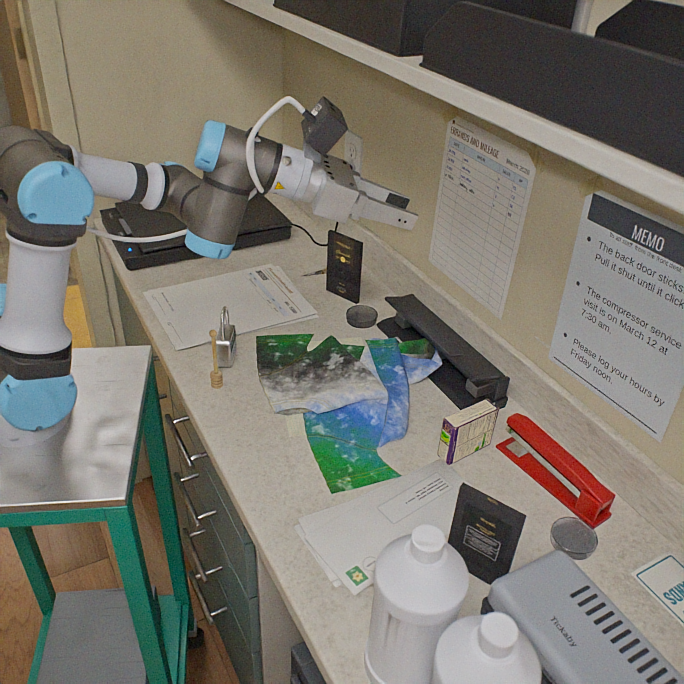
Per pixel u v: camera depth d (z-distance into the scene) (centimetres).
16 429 91.0
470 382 106.3
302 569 81.0
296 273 140.1
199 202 83.0
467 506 76.1
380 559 62.3
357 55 76.5
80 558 184.4
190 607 154.3
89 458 91.3
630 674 64.3
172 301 128.5
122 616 136.5
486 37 58.3
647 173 46.4
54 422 80.3
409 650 62.4
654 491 86.7
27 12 132.6
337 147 145.6
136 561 93.5
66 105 140.7
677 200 44.8
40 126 274.5
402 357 116.2
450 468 95.2
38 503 84.5
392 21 70.1
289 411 103.9
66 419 96.6
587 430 95.3
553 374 101.7
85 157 80.8
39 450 92.1
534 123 54.8
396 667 64.7
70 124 143.1
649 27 69.9
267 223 148.4
